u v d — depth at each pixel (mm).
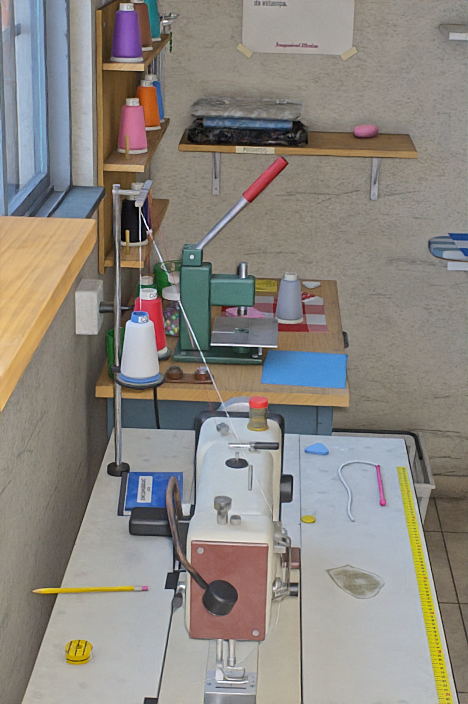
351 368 3834
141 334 2090
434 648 1762
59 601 1855
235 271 3750
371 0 3482
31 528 2032
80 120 2518
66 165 2519
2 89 1924
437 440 3899
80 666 1701
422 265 3721
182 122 3612
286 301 2931
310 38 3520
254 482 1708
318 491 2216
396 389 3850
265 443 1795
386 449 2391
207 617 1591
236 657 1730
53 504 2231
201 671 1697
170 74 3570
